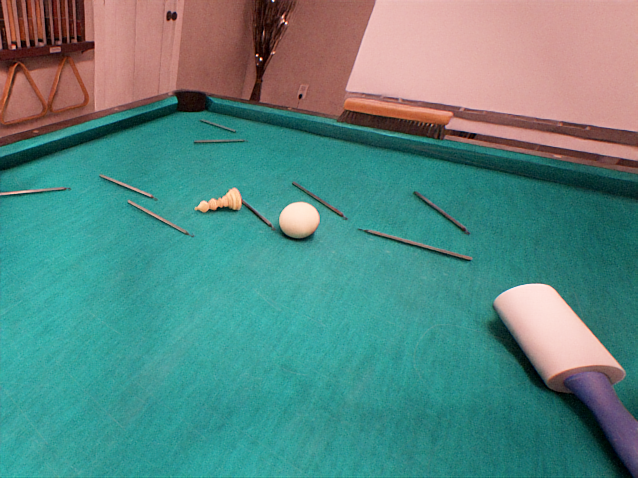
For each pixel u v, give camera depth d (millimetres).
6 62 1924
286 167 849
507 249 587
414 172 836
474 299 488
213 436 332
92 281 506
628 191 737
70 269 527
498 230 634
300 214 566
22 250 563
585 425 346
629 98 1004
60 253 558
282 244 588
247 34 3668
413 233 622
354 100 977
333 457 319
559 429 343
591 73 1026
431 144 889
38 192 718
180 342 420
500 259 564
